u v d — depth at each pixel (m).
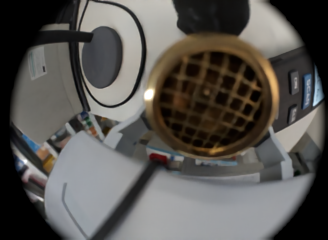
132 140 0.067
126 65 0.083
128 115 0.128
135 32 0.058
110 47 0.062
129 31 0.058
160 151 1.148
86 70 0.082
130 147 0.059
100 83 0.093
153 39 0.061
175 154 1.116
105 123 1.101
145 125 0.069
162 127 0.051
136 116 0.061
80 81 0.111
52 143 0.372
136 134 0.067
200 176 0.289
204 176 0.284
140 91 0.099
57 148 0.423
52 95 0.065
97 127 0.735
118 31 0.058
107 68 0.077
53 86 0.062
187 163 0.365
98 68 0.077
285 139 0.064
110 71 0.080
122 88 0.102
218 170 0.286
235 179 0.248
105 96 0.119
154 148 1.183
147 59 0.075
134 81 0.093
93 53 0.065
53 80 0.059
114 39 0.058
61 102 0.086
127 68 0.085
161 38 0.059
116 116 0.138
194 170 0.321
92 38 0.053
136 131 0.065
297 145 0.612
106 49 0.062
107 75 0.083
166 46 0.063
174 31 0.053
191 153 0.053
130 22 0.051
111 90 0.109
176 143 0.055
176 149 0.053
